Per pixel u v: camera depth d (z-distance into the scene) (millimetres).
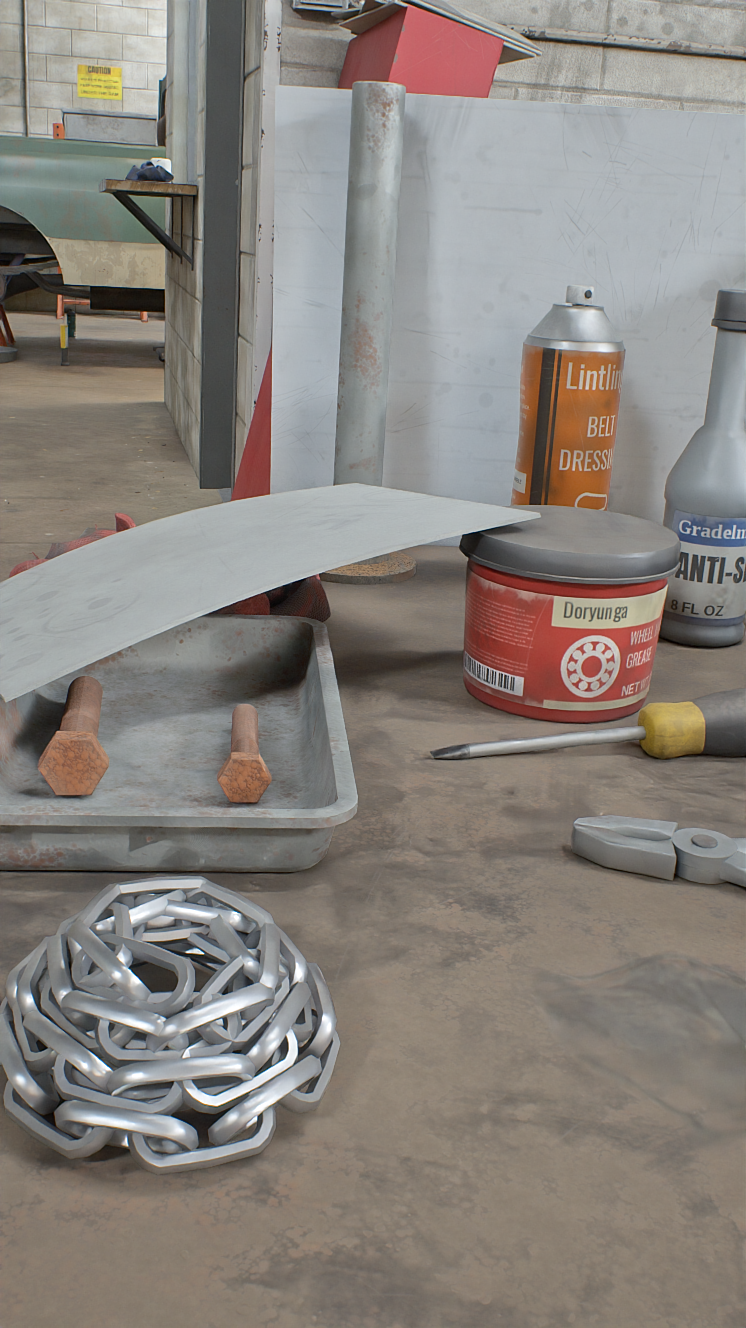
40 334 9252
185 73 5533
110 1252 300
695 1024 401
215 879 470
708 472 744
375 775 567
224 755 573
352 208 818
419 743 605
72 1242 302
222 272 4241
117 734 588
